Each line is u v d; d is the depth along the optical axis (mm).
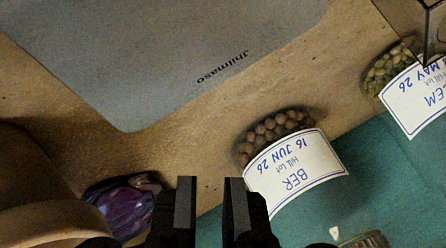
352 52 533
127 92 395
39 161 374
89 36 335
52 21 313
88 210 355
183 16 358
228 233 184
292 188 519
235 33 396
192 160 563
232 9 374
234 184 208
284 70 504
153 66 385
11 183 347
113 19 333
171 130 500
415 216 639
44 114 404
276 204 526
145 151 509
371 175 666
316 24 432
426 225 633
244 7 378
